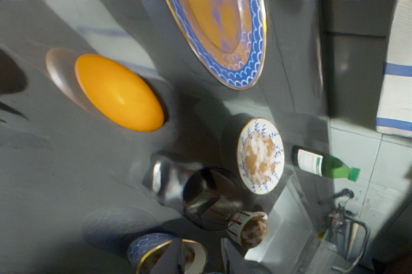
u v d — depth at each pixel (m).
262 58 0.238
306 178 0.561
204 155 0.243
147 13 0.149
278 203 0.761
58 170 0.144
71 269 0.176
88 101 0.142
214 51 0.195
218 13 0.186
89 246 0.180
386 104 0.181
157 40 0.160
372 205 0.624
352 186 0.573
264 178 0.366
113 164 0.170
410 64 0.142
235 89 0.223
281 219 1.011
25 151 0.128
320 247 1.187
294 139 0.412
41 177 0.138
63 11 0.118
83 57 0.118
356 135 0.378
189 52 0.183
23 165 0.129
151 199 0.211
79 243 0.173
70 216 0.160
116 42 0.142
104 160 0.164
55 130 0.135
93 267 0.191
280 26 0.244
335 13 0.221
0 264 0.139
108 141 0.161
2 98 0.113
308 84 0.302
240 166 0.288
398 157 0.379
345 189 0.596
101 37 0.135
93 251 0.185
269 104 0.304
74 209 0.161
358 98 0.304
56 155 0.140
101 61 0.121
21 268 0.149
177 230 0.256
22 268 0.149
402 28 0.123
